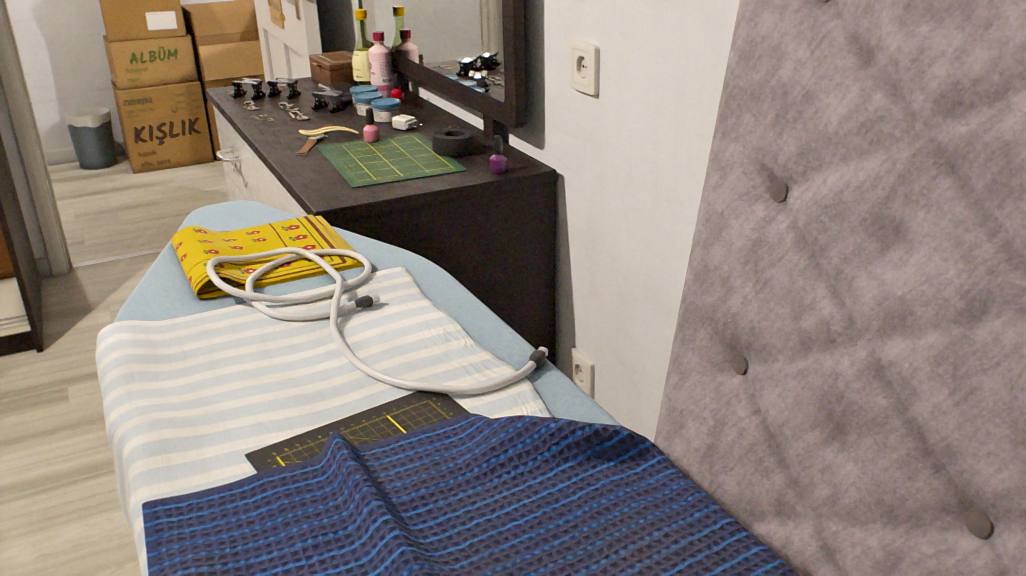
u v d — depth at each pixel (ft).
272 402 2.655
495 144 5.401
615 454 2.326
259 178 6.522
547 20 5.329
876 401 2.711
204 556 2.031
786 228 3.021
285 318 3.126
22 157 10.197
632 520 2.116
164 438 2.457
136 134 14.315
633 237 4.972
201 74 14.613
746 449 3.239
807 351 2.975
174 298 3.341
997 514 2.419
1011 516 2.371
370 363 2.849
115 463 2.606
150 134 14.407
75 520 6.696
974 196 2.405
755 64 3.072
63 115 14.906
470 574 1.975
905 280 2.594
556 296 6.005
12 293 9.642
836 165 2.816
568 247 5.699
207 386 2.749
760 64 3.051
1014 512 2.353
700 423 3.466
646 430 5.293
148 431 2.481
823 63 2.807
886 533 2.722
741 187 3.183
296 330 3.070
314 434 2.481
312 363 2.860
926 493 2.579
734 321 3.256
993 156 2.324
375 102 6.669
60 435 7.728
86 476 7.187
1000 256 2.343
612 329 5.407
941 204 2.471
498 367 2.797
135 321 3.119
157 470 2.349
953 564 2.517
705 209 3.354
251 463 2.366
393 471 2.306
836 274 2.817
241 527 2.138
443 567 1.986
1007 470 2.346
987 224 2.376
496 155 5.429
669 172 4.532
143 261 11.194
